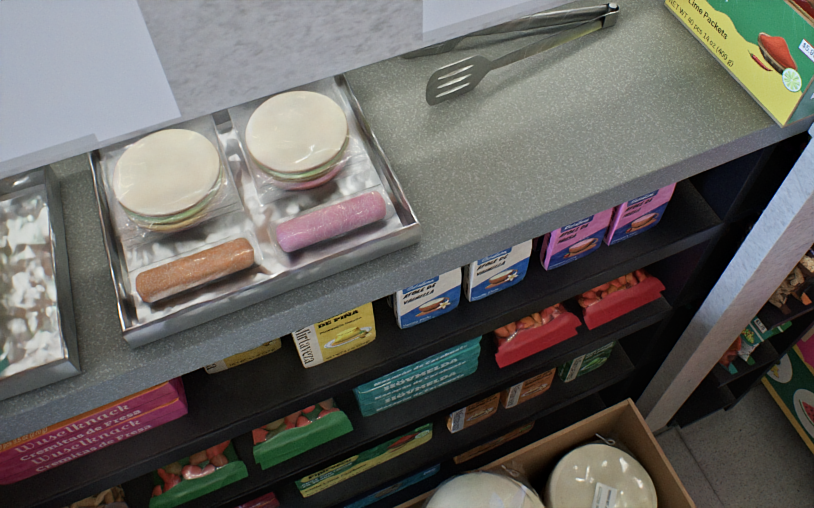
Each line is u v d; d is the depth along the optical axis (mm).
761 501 1379
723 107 719
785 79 677
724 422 1470
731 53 733
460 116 712
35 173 642
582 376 1235
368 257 609
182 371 592
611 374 1237
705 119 709
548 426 1399
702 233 875
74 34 275
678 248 879
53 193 633
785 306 1064
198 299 589
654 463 936
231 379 767
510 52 725
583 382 1229
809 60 643
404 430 971
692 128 703
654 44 771
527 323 998
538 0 368
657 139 695
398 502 1318
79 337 575
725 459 1427
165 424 739
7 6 256
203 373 771
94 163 645
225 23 302
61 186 662
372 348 788
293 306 591
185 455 741
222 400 754
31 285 596
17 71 276
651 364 1473
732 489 1393
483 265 761
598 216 787
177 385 717
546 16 764
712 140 694
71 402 557
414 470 1144
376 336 796
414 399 984
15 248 616
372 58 352
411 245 626
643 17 796
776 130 718
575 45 770
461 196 656
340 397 985
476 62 704
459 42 773
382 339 794
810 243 900
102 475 705
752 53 706
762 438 1450
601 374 1237
